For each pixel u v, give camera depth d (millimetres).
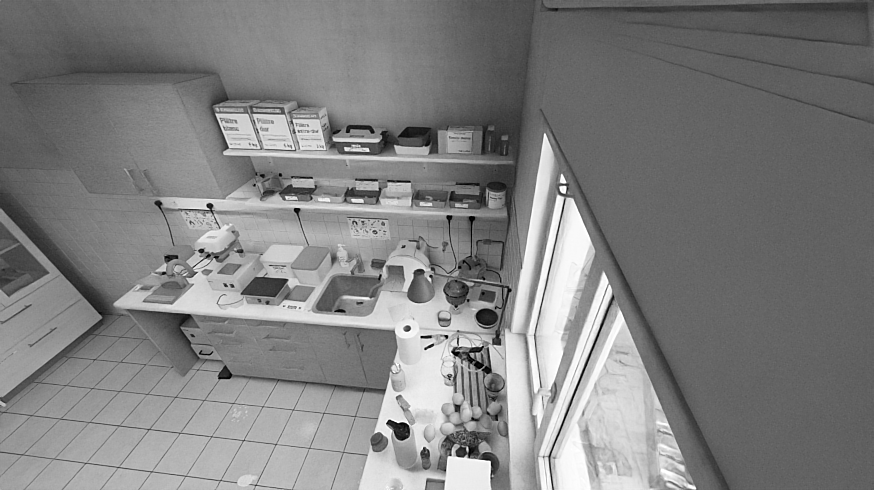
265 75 1820
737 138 227
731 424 218
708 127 257
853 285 152
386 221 2298
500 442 1464
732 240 226
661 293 309
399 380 1600
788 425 179
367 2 1574
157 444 2307
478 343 1898
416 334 1676
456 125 1869
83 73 1886
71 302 2885
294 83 1828
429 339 1924
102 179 1939
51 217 2625
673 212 297
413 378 1721
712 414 236
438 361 1803
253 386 2657
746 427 206
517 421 1294
